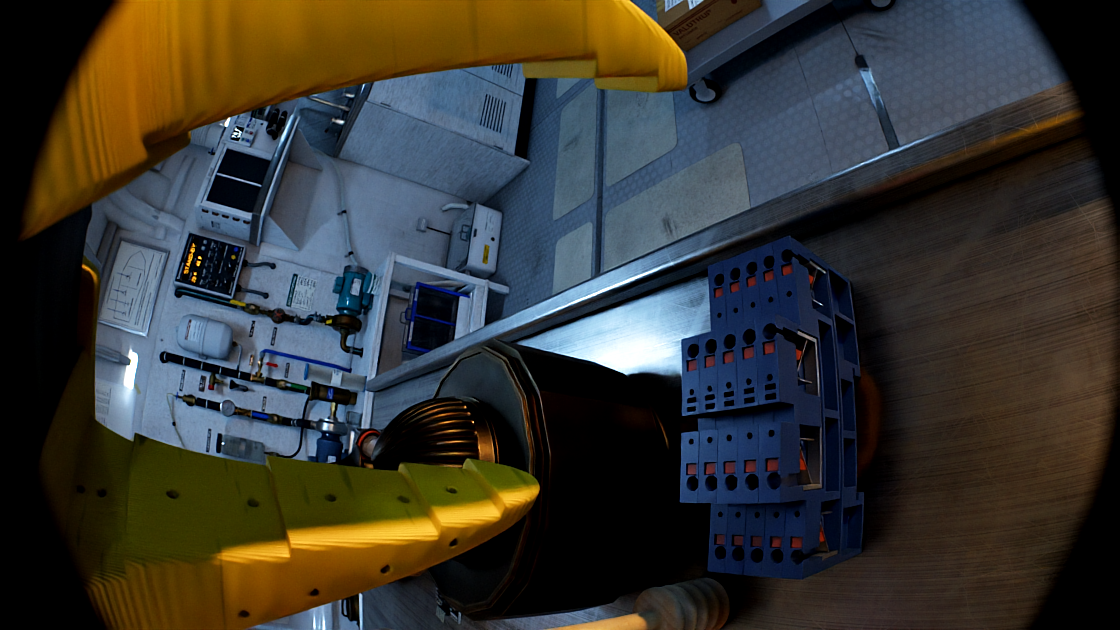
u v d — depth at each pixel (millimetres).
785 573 89
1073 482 62
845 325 125
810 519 91
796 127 1145
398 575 56
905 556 96
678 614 121
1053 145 76
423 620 314
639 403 167
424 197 2577
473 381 173
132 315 1535
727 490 95
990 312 92
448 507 61
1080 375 67
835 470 104
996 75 664
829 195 129
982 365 92
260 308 1934
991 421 87
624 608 171
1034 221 83
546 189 2180
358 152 2270
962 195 102
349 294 1965
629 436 154
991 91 680
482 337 294
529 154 2422
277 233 1921
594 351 224
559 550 130
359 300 1994
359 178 2365
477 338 299
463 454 142
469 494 67
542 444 136
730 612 134
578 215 1913
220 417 1722
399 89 1996
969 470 89
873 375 119
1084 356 67
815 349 106
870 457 114
